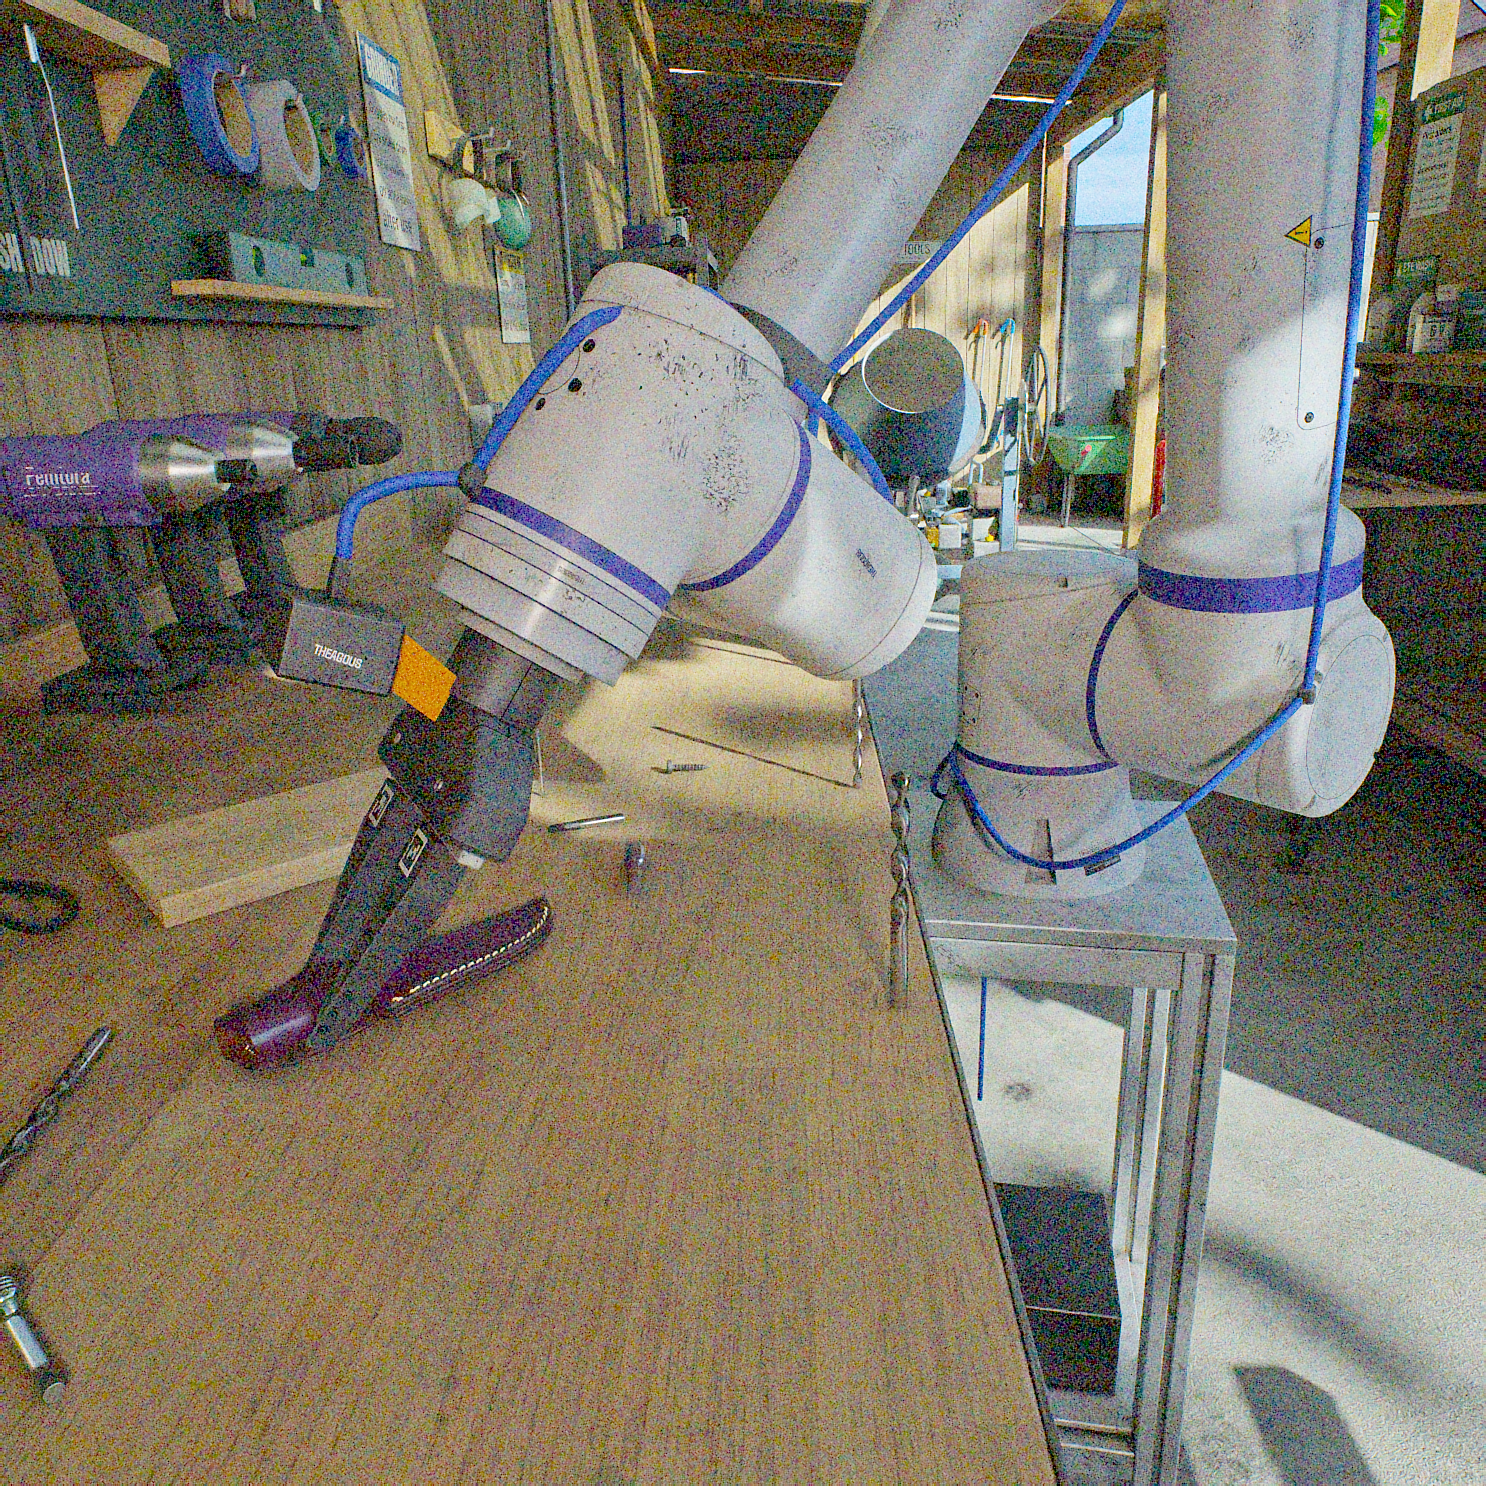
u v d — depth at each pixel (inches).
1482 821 112.50
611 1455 13.07
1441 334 115.61
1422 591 131.92
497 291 106.15
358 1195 17.27
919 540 24.62
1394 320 130.56
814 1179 17.24
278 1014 19.92
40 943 25.20
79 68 41.07
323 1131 18.72
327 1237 16.46
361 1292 15.47
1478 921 96.24
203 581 40.05
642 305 19.47
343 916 21.73
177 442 33.21
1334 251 29.85
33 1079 20.38
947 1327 14.58
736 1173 17.42
